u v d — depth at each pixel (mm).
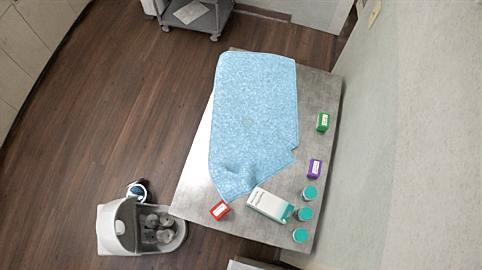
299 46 2285
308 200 945
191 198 972
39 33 1904
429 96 464
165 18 2200
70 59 2237
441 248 321
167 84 2134
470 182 302
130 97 2092
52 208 1764
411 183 459
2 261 1597
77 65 2211
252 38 2308
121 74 2171
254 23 2374
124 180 1855
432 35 485
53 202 1780
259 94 1121
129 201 1472
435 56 463
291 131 1064
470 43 353
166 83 2138
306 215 894
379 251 498
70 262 1634
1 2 1452
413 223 413
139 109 2054
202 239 1724
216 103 1105
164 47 2269
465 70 360
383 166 602
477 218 271
